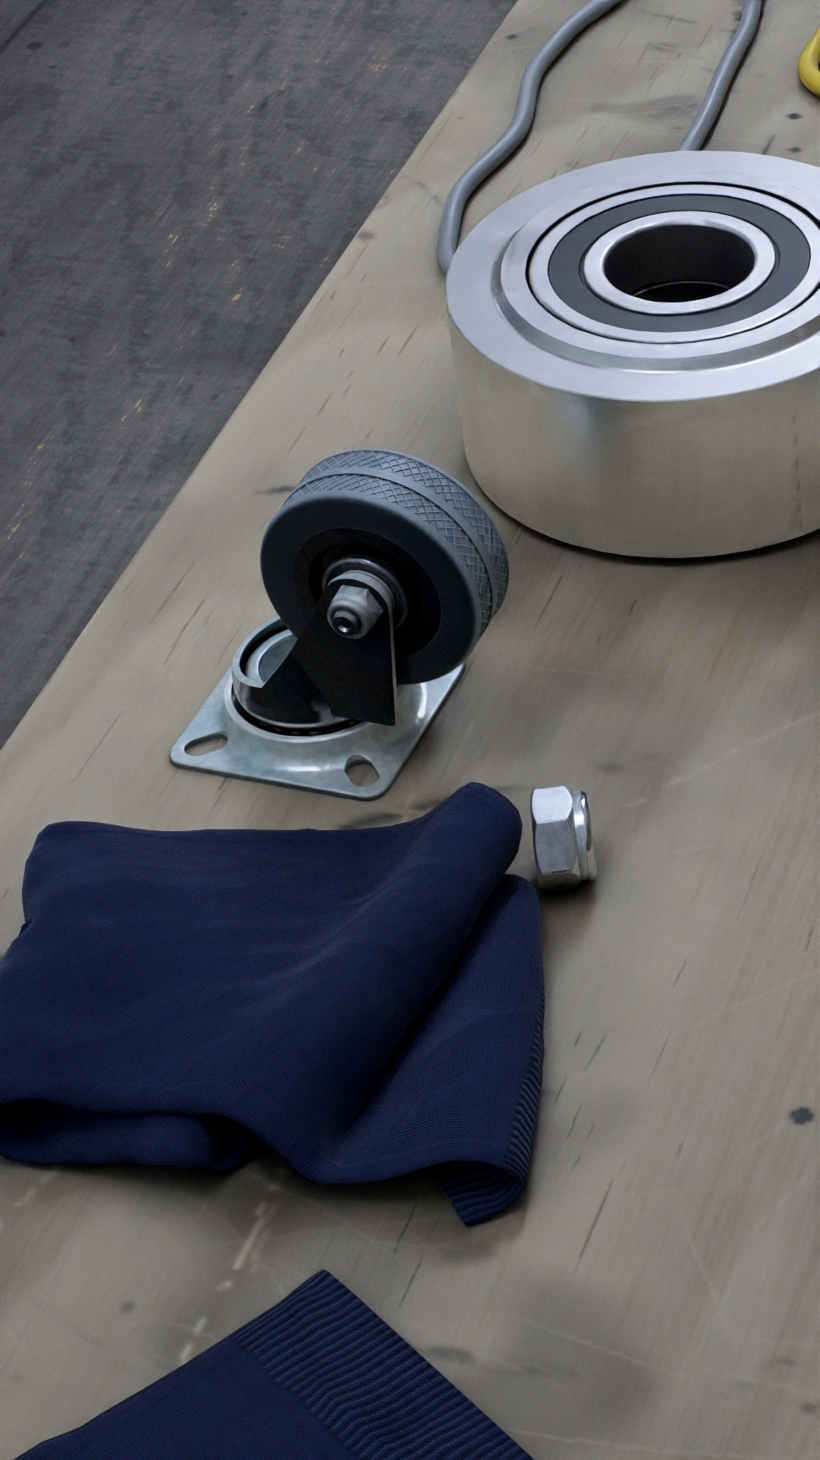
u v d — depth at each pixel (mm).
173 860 744
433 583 754
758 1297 658
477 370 835
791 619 820
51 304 2566
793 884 748
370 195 2668
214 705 802
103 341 2524
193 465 2396
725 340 824
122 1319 660
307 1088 684
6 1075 688
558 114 1011
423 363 912
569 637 818
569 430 822
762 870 751
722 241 868
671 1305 657
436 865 721
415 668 770
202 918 724
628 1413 637
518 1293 661
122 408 2455
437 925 712
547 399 820
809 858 754
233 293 2567
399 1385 642
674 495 826
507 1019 701
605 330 830
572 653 814
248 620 829
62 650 2240
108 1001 704
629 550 837
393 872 734
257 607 833
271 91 2802
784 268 849
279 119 2766
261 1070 683
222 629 827
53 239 2638
